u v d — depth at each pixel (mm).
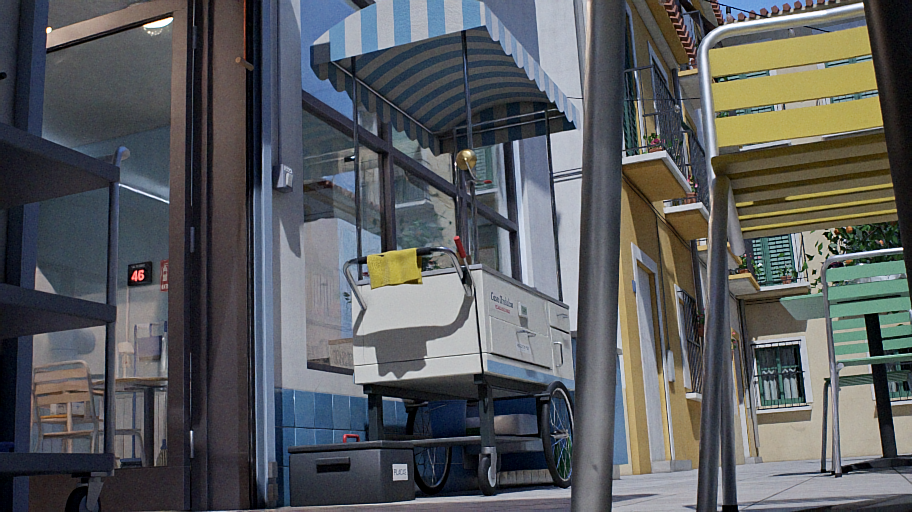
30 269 2670
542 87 4749
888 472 3660
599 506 504
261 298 3791
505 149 7273
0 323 2263
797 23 1607
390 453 3670
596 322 512
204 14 4054
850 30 1572
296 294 4070
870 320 4242
